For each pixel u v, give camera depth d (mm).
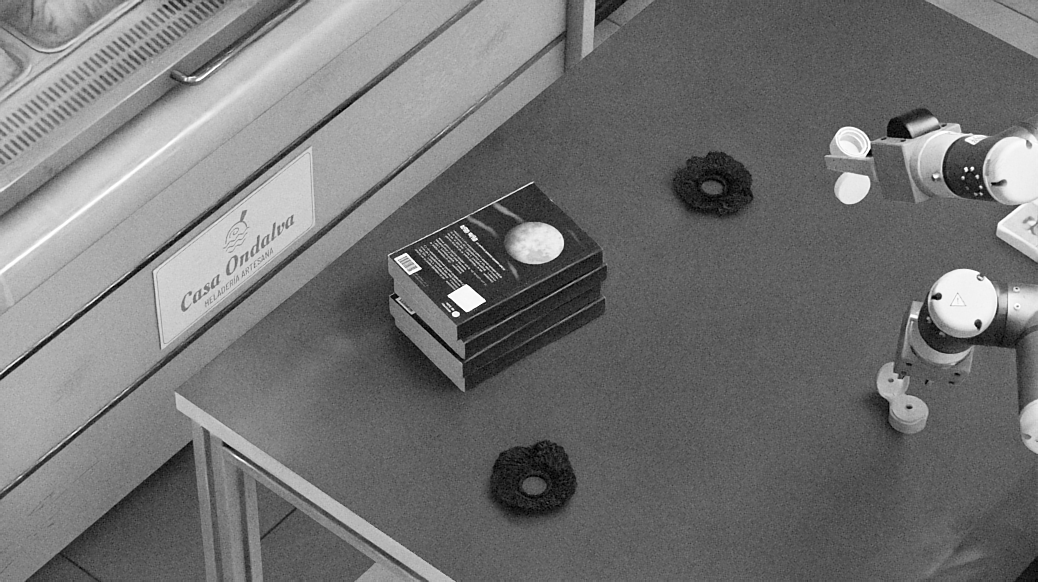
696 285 3237
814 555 2974
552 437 3077
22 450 3557
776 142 3402
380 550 3042
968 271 2678
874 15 3564
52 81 3464
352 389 3118
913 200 2811
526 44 4104
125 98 3408
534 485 3031
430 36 3864
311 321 3186
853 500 3026
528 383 3130
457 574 2947
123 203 3388
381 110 3862
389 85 3847
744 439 3081
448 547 2971
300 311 3196
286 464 3043
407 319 3131
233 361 3143
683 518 3004
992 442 3086
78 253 3364
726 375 3144
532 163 3368
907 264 3267
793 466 3057
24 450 3561
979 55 3516
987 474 3055
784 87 3469
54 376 3534
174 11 3564
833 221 3312
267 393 3112
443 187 3337
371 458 3052
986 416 3111
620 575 2951
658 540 2983
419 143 3992
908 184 2809
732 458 3062
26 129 3416
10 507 3599
